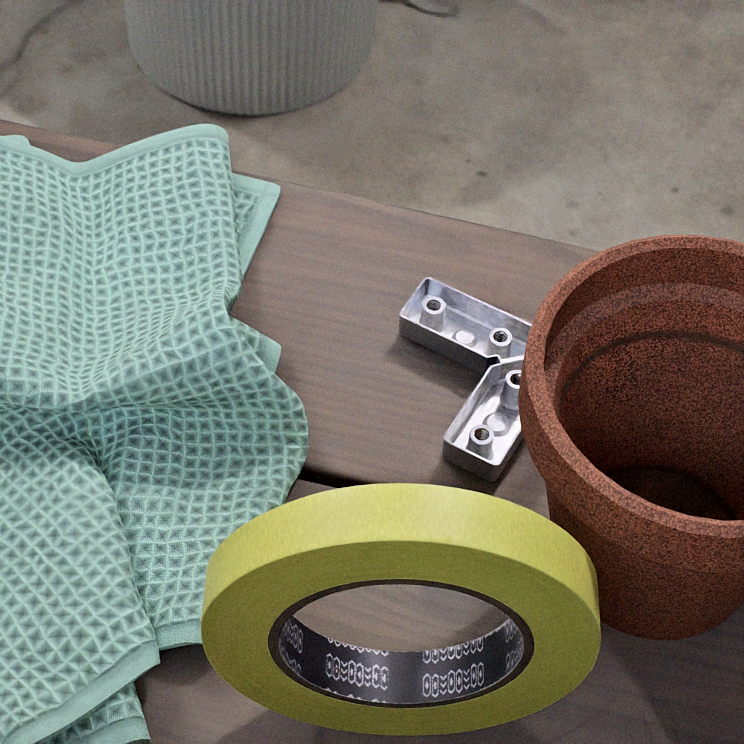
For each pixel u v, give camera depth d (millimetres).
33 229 674
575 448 517
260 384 616
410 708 554
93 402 606
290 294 686
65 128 1938
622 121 1987
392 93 1998
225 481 620
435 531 475
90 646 562
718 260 573
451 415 653
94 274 680
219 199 693
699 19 2105
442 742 570
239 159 1921
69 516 590
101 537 587
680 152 1961
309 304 683
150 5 1883
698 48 2072
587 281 562
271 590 496
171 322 637
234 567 495
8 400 608
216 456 627
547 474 530
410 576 488
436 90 2004
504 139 1960
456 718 559
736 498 618
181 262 677
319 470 636
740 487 615
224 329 610
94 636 564
